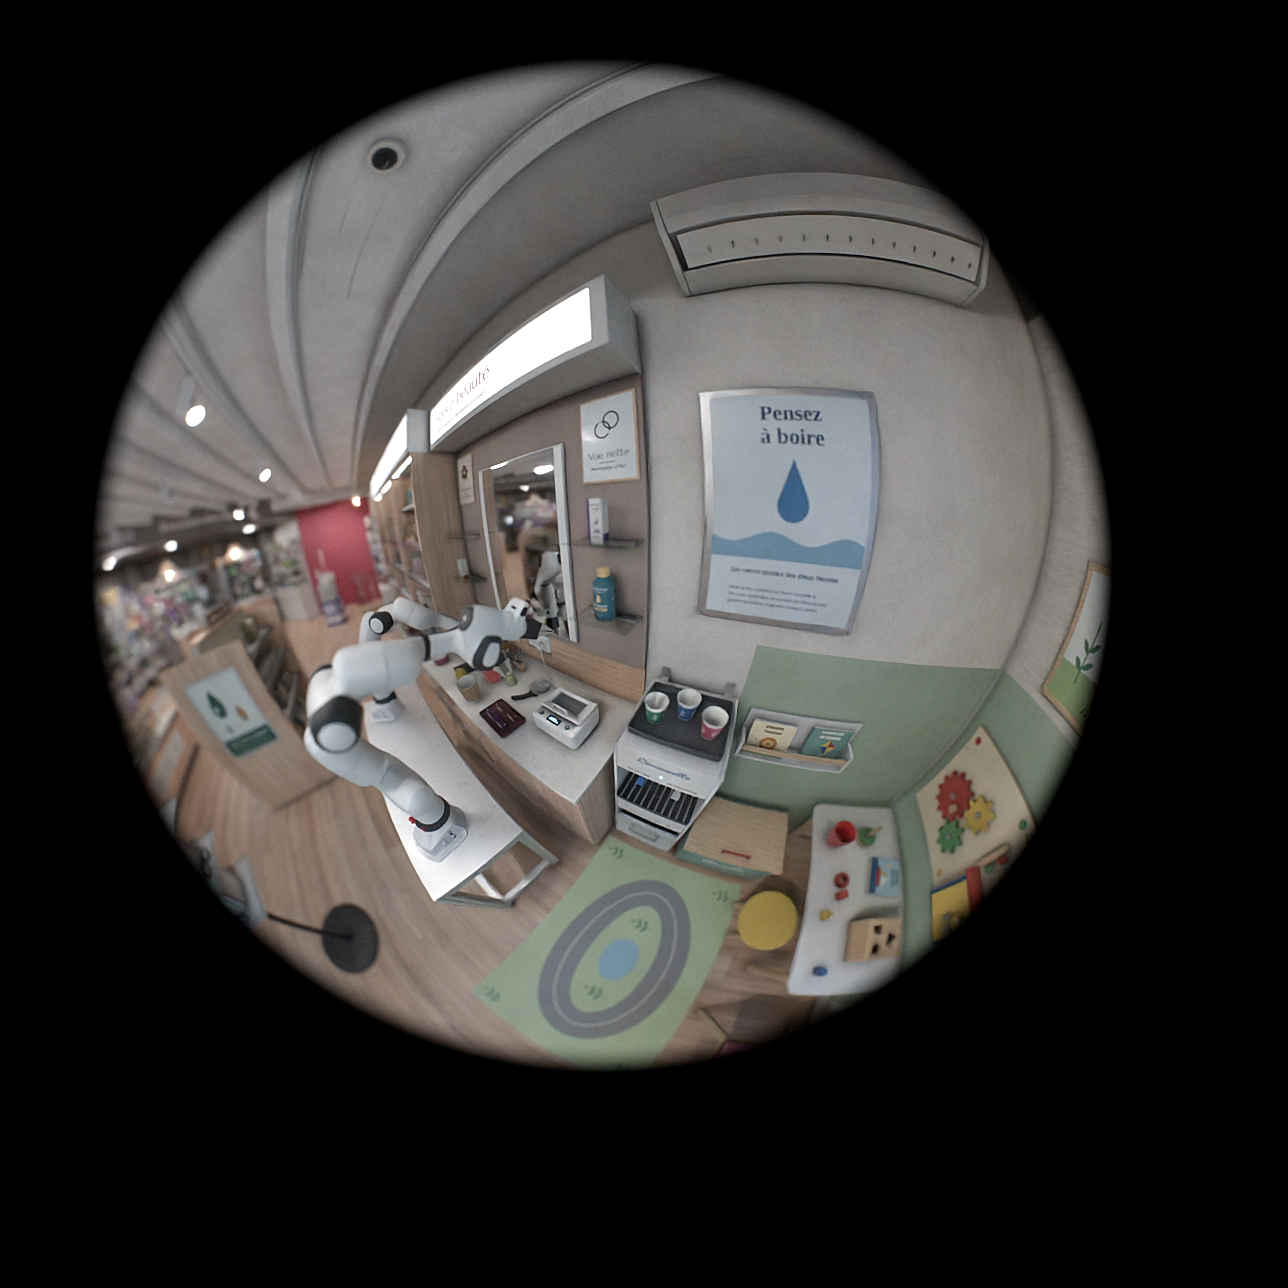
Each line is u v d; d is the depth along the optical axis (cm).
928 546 25.7
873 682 38.4
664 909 37.5
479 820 46.6
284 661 93.2
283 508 221.5
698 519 61.0
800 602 48.9
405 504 149.8
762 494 48.9
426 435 99.9
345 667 25.7
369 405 108.4
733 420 47.3
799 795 55.0
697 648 70.5
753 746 57.6
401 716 84.5
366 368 79.8
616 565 76.7
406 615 79.5
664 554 69.2
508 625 60.0
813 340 29.1
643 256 39.2
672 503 63.9
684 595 68.9
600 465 69.6
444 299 57.0
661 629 76.2
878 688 37.3
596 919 35.0
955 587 20.7
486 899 30.4
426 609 87.5
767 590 53.6
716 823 62.6
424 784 34.2
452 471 118.7
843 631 42.8
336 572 363.8
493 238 32.7
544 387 61.5
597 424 66.1
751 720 63.1
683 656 74.0
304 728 76.7
